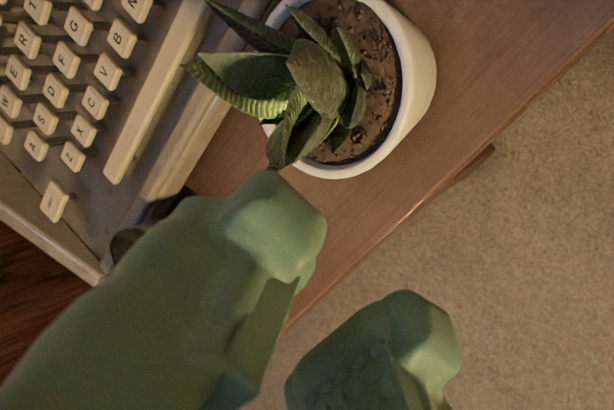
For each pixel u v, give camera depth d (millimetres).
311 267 90
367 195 291
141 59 286
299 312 343
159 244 70
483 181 965
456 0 236
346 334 102
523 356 1062
